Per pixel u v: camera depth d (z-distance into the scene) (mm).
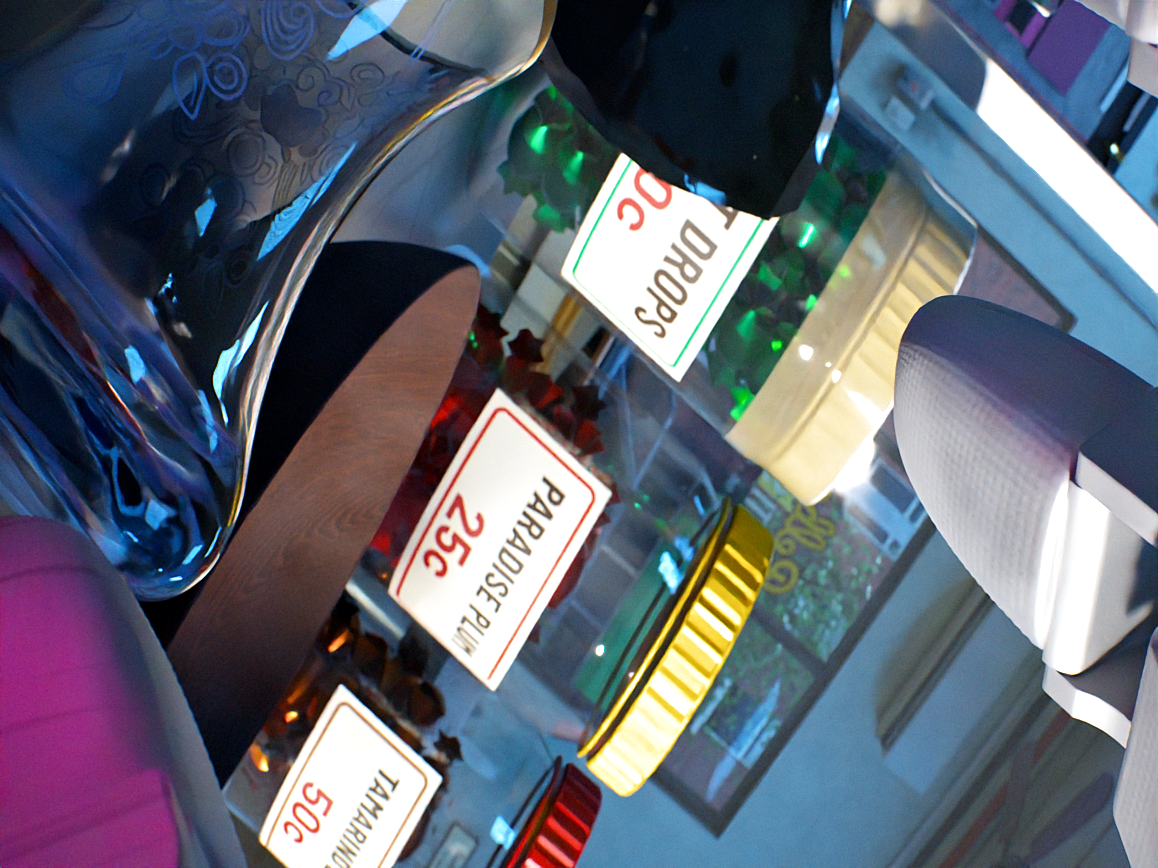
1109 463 118
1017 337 135
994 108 571
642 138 285
